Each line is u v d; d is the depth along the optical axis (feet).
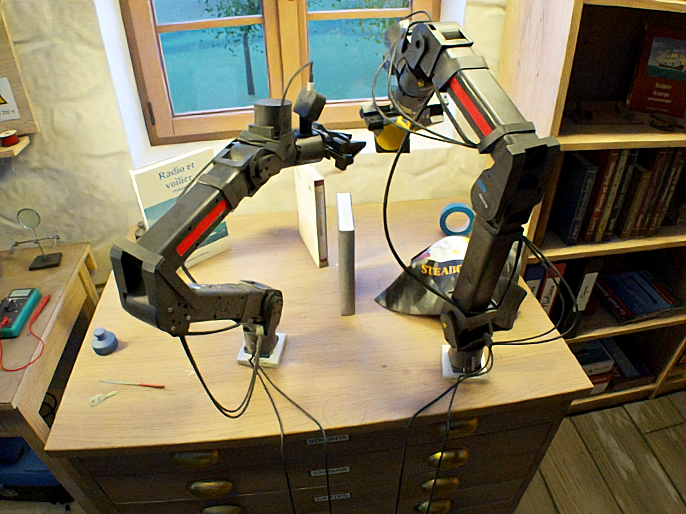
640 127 3.596
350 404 2.653
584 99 4.131
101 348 2.942
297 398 2.696
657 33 3.499
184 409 2.637
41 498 4.163
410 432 2.855
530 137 1.885
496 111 1.921
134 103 4.175
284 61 4.206
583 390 2.670
